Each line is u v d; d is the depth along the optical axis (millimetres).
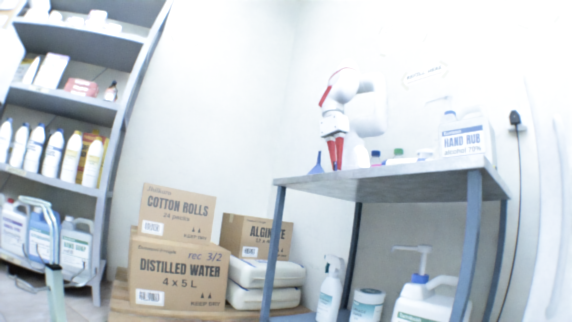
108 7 1159
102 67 1315
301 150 1732
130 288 837
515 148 618
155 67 1535
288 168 1822
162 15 1134
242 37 1923
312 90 1768
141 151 1478
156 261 917
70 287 923
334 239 1305
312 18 2002
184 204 1121
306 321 865
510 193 570
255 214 1895
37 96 810
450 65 883
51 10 972
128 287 989
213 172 1744
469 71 800
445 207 837
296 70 2031
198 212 1152
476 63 769
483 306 594
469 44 794
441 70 923
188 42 1669
